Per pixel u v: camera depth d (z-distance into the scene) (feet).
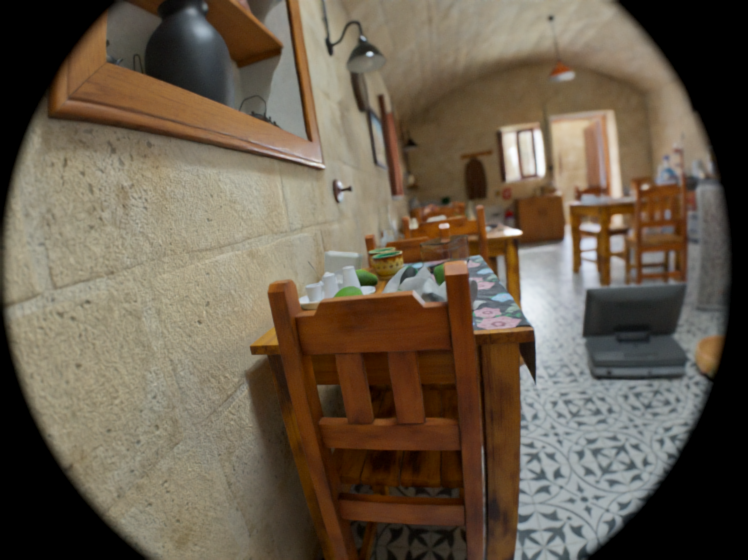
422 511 1.879
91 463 1.012
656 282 8.416
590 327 5.232
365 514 1.983
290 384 1.804
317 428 1.877
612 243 14.368
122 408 1.204
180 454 1.457
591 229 10.495
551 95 16.540
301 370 1.775
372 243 4.055
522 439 3.962
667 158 13.439
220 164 2.040
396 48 9.588
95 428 1.069
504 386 1.783
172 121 1.571
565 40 13.184
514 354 1.733
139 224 1.406
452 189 18.803
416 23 8.927
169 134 1.577
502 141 17.218
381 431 1.797
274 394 2.370
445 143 18.352
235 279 2.081
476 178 18.122
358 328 1.691
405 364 1.690
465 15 9.874
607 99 15.879
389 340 1.667
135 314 1.339
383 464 2.174
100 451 1.065
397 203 11.113
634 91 15.403
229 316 1.981
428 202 18.019
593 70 15.701
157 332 1.447
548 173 17.461
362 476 2.091
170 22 1.963
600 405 4.232
